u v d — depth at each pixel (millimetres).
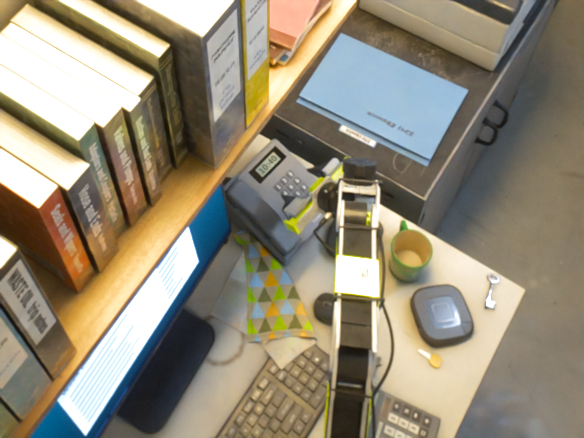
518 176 2761
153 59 999
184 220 1171
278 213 1862
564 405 2380
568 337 2478
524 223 2671
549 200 2712
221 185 1607
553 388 2403
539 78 2969
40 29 1065
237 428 1640
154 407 1677
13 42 1025
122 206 1126
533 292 2550
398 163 1945
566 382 2412
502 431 2345
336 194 1585
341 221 1507
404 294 1799
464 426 2352
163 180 1202
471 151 2342
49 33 1061
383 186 1958
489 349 1735
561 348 2461
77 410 1417
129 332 1484
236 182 1846
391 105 2018
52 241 987
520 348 2462
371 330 1339
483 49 2030
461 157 2165
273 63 1294
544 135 2843
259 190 1876
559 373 2425
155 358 1728
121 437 1661
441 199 2236
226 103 1123
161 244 1153
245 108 1202
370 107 2017
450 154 1958
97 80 1004
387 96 2033
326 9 1353
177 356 1728
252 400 1671
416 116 2000
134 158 1066
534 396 2392
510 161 2791
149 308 1523
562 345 2466
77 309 1107
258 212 1816
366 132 1991
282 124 2036
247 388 1703
